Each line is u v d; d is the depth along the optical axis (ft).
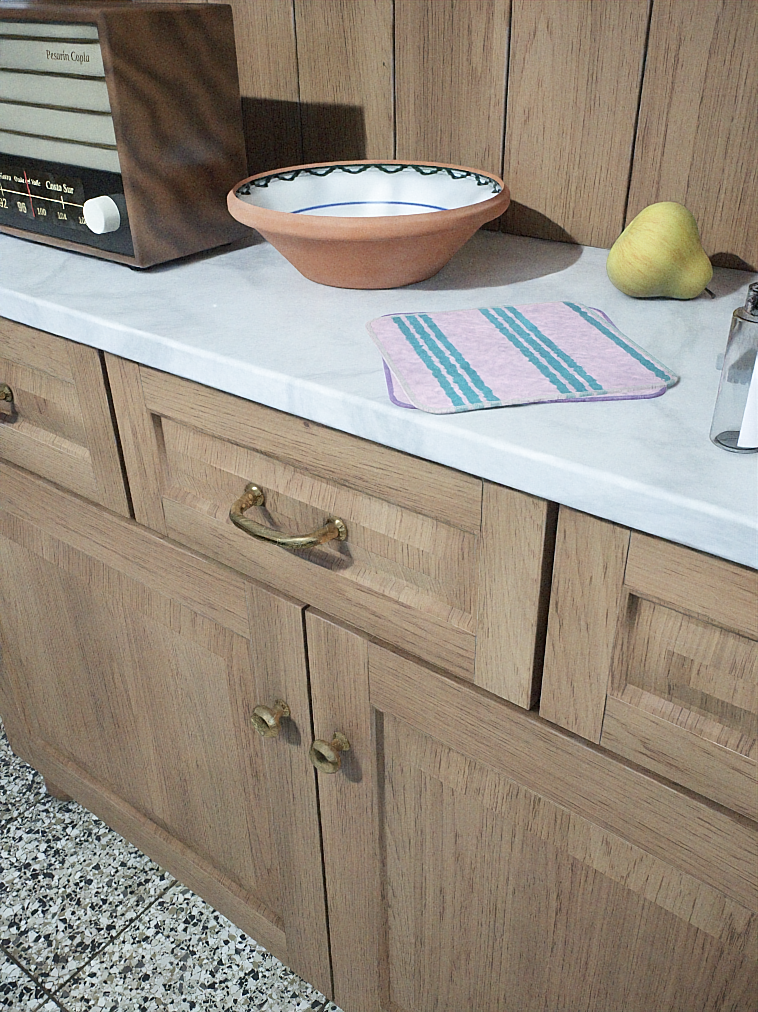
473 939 2.787
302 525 2.448
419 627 2.313
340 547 2.402
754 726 1.826
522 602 2.050
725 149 2.696
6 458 3.377
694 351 2.243
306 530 2.455
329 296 2.676
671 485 1.668
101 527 3.148
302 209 3.011
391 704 2.530
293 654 2.732
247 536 2.619
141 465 2.812
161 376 2.546
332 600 2.495
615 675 1.978
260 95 3.697
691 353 2.232
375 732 2.650
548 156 3.043
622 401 1.994
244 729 3.156
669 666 1.874
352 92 3.417
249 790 3.324
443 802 2.580
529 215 3.177
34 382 3.038
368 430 2.050
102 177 2.799
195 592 2.939
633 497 1.689
